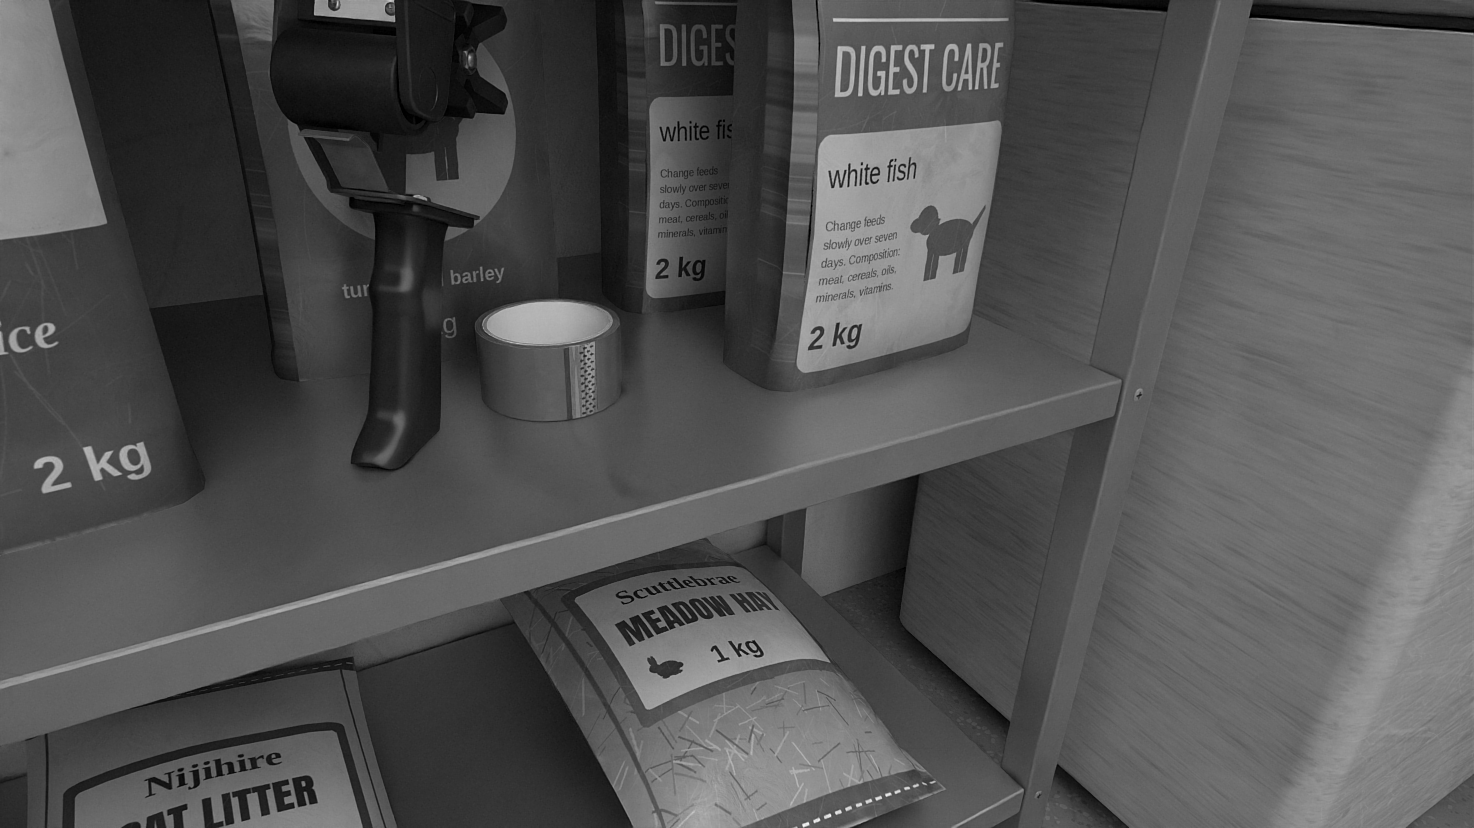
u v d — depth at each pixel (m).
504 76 0.584
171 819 0.661
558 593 0.861
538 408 0.562
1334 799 0.755
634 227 0.714
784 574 1.122
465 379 0.619
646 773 0.703
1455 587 0.690
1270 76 0.660
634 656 0.781
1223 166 0.703
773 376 0.615
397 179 0.543
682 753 0.712
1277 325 0.691
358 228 0.576
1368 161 0.616
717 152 0.706
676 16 0.652
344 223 0.571
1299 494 0.703
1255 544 0.742
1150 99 0.598
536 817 0.794
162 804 0.672
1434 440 0.616
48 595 0.401
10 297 0.388
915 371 0.658
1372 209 0.620
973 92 0.597
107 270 0.409
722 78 0.685
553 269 0.664
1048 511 0.930
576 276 0.827
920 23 0.555
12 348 0.395
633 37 0.654
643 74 0.663
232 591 0.408
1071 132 0.816
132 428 0.439
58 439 0.420
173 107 0.695
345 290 0.589
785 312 0.593
